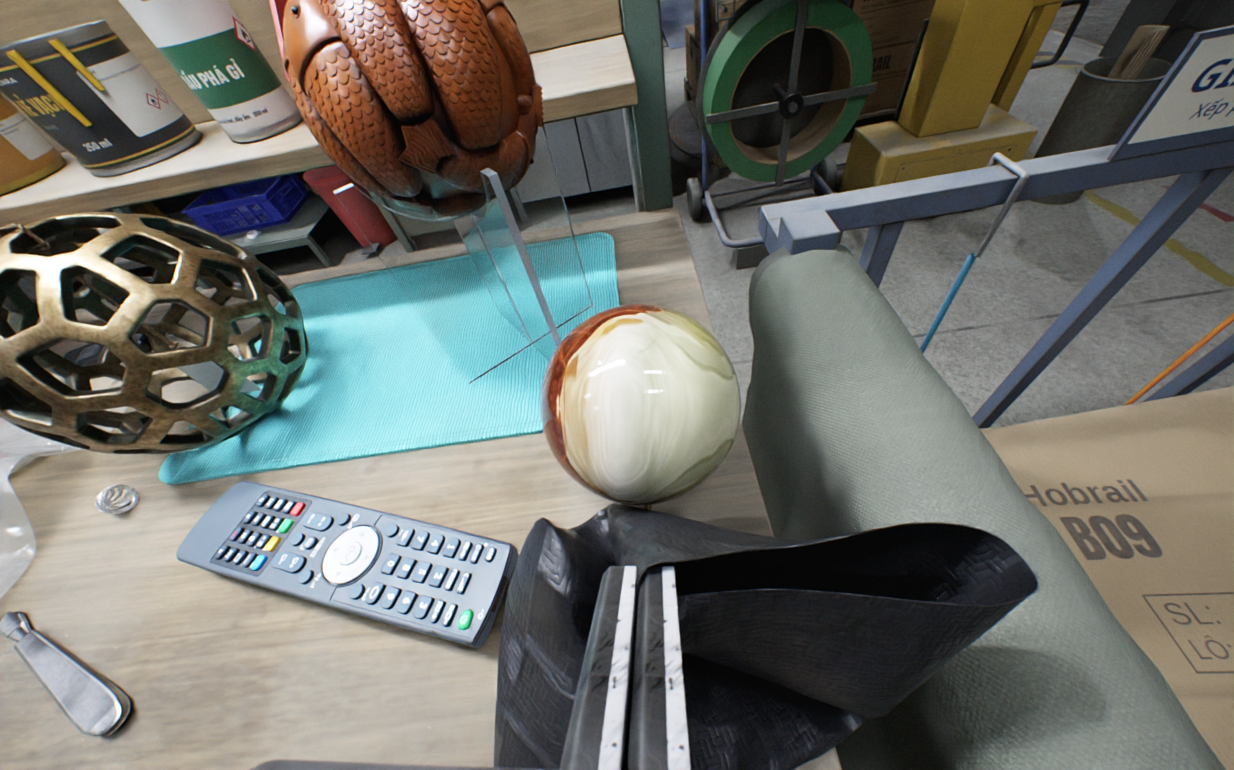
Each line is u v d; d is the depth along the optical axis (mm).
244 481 271
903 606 117
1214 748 434
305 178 1964
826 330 319
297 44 160
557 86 276
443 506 262
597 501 249
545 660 144
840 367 296
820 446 298
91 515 301
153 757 201
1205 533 551
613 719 66
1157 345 1201
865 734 306
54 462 342
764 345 398
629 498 185
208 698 214
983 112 1491
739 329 1488
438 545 221
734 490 241
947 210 445
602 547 223
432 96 171
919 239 1646
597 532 231
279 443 312
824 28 1400
